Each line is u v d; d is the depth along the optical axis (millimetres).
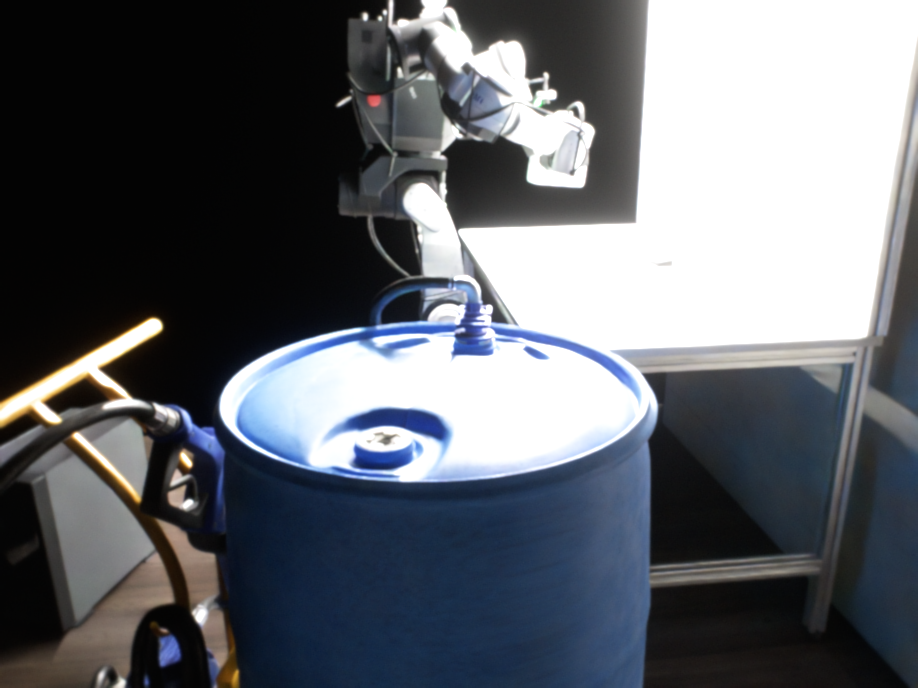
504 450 718
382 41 1828
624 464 768
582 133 1636
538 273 2099
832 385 1850
